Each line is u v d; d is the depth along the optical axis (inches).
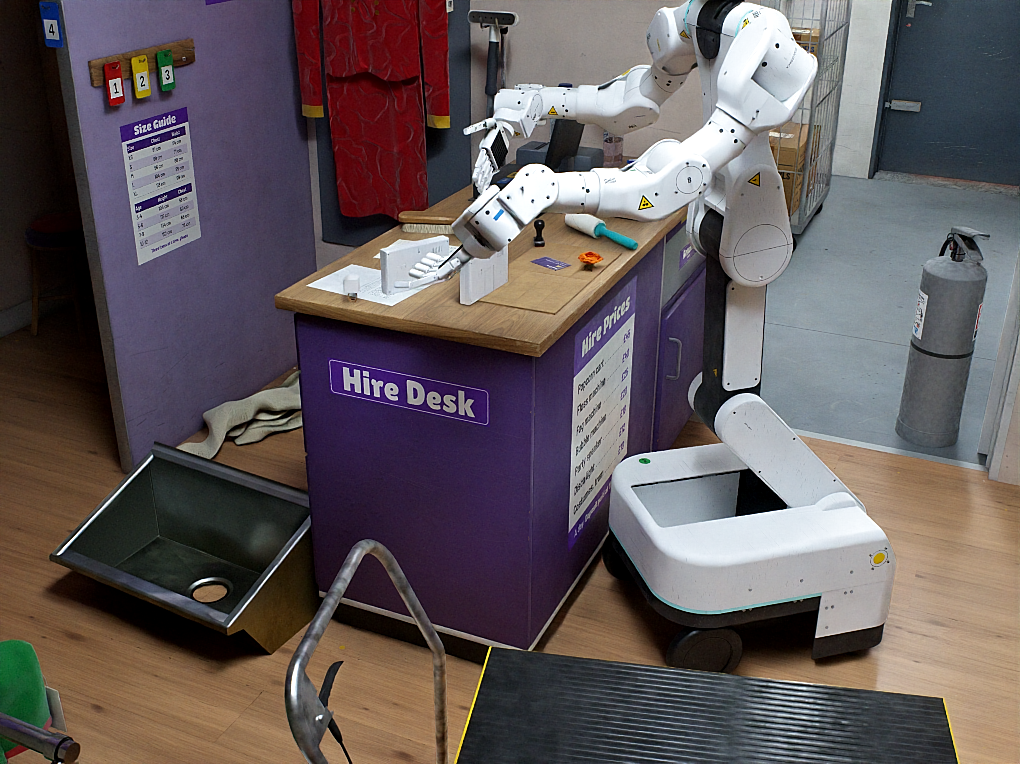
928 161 269.25
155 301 137.73
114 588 118.15
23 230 179.15
